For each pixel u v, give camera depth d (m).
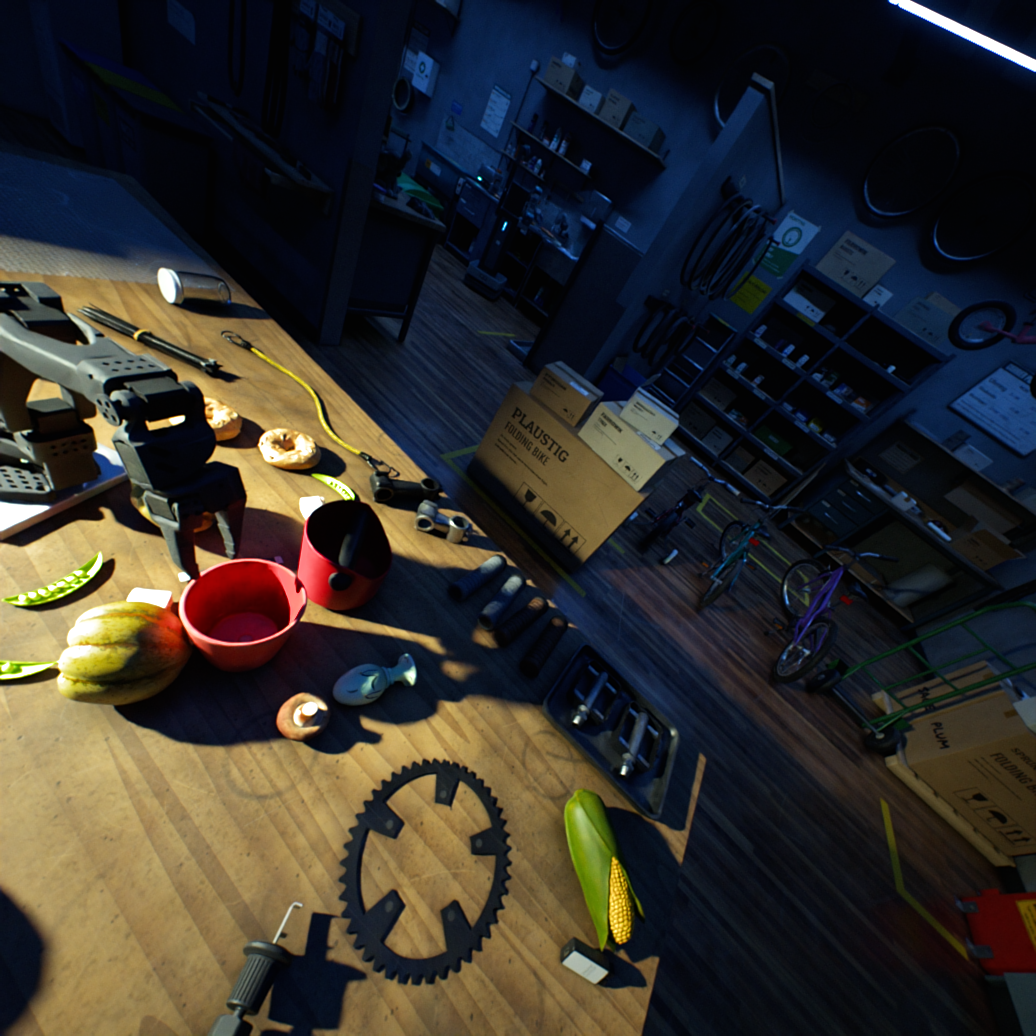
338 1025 0.325
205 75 2.328
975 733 2.256
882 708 2.919
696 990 1.205
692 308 4.552
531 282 5.522
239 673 0.452
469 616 0.656
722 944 1.327
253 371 0.801
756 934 1.402
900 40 3.462
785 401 4.389
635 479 1.879
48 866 0.310
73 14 2.383
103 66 2.313
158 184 2.393
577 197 5.197
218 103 2.121
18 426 0.385
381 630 0.567
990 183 3.452
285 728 0.419
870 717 2.770
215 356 0.777
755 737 2.074
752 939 1.384
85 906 0.306
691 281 3.325
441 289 4.531
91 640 0.344
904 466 4.343
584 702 0.624
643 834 0.552
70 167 0.975
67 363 0.307
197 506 0.348
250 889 0.351
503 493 2.335
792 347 4.205
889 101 3.600
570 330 3.805
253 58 2.097
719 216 3.239
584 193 5.154
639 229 4.957
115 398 0.295
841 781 2.169
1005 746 2.129
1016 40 3.167
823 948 1.486
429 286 4.399
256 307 0.958
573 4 4.589
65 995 0.279
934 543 3.904
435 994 0.362
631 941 0.462
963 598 3.933
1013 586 3.748
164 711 0.401
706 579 2.963
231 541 0.405
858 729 2.595
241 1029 0.281
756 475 4.796
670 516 2.674
